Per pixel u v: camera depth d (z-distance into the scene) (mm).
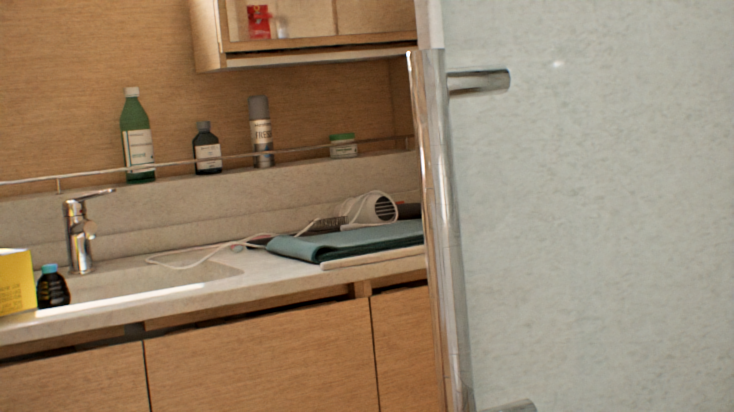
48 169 2138
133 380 1506
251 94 2355
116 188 2041
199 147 2173
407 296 1712
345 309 1660
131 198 2055
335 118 2463
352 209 2135
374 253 1683
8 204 1949
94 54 2176
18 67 2102
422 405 1734
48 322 1438
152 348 1517
